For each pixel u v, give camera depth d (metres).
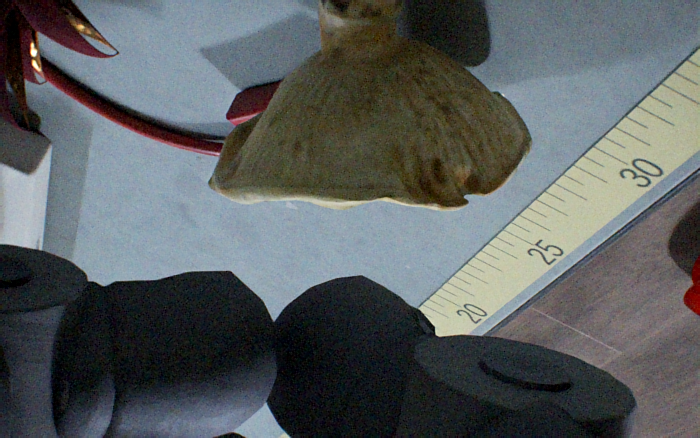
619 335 2.141
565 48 0.269
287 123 0.249
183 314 0.115
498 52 0.279
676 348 2.107
